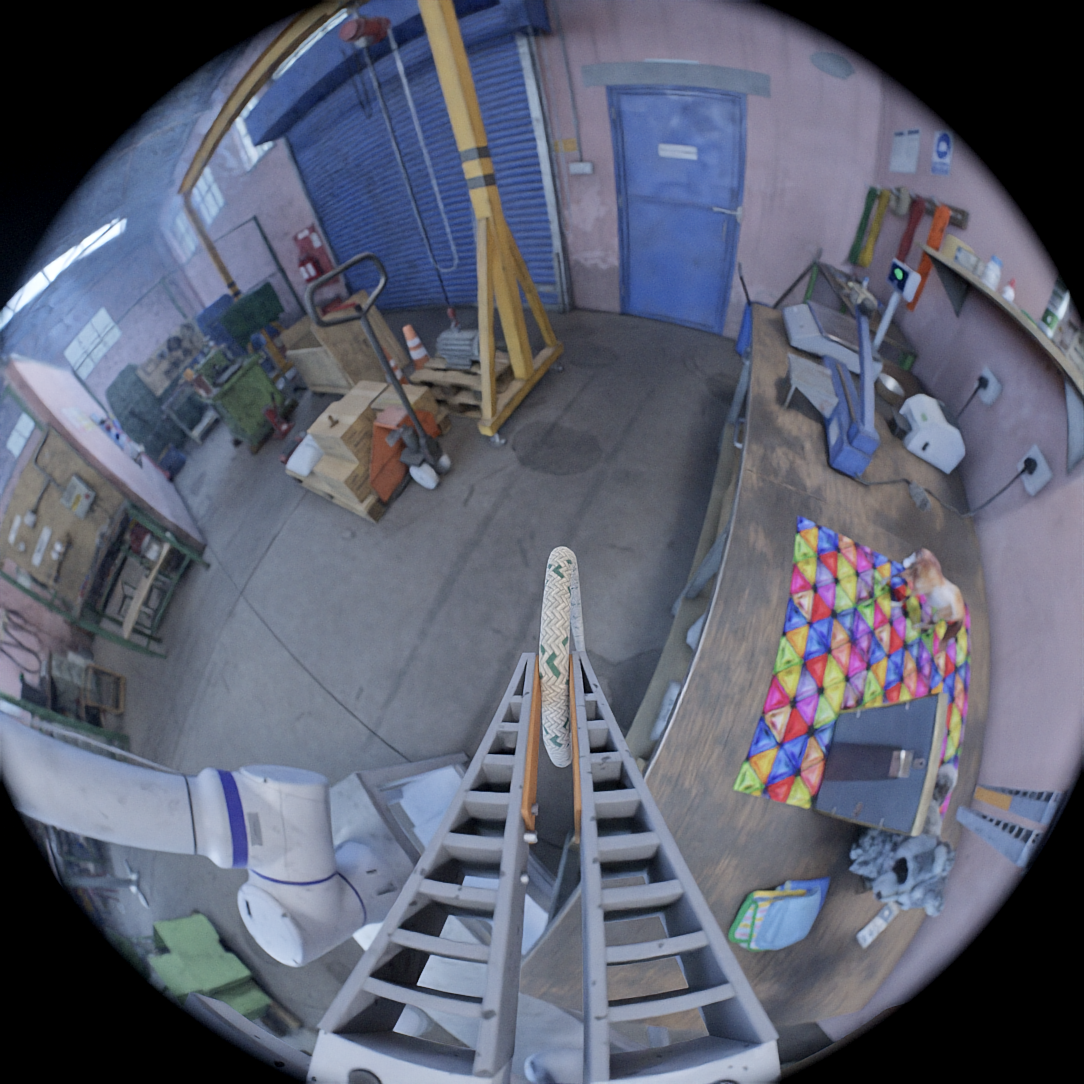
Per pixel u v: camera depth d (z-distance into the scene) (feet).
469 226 6.999
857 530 1.544
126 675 4.867
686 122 2.744
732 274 5.655
